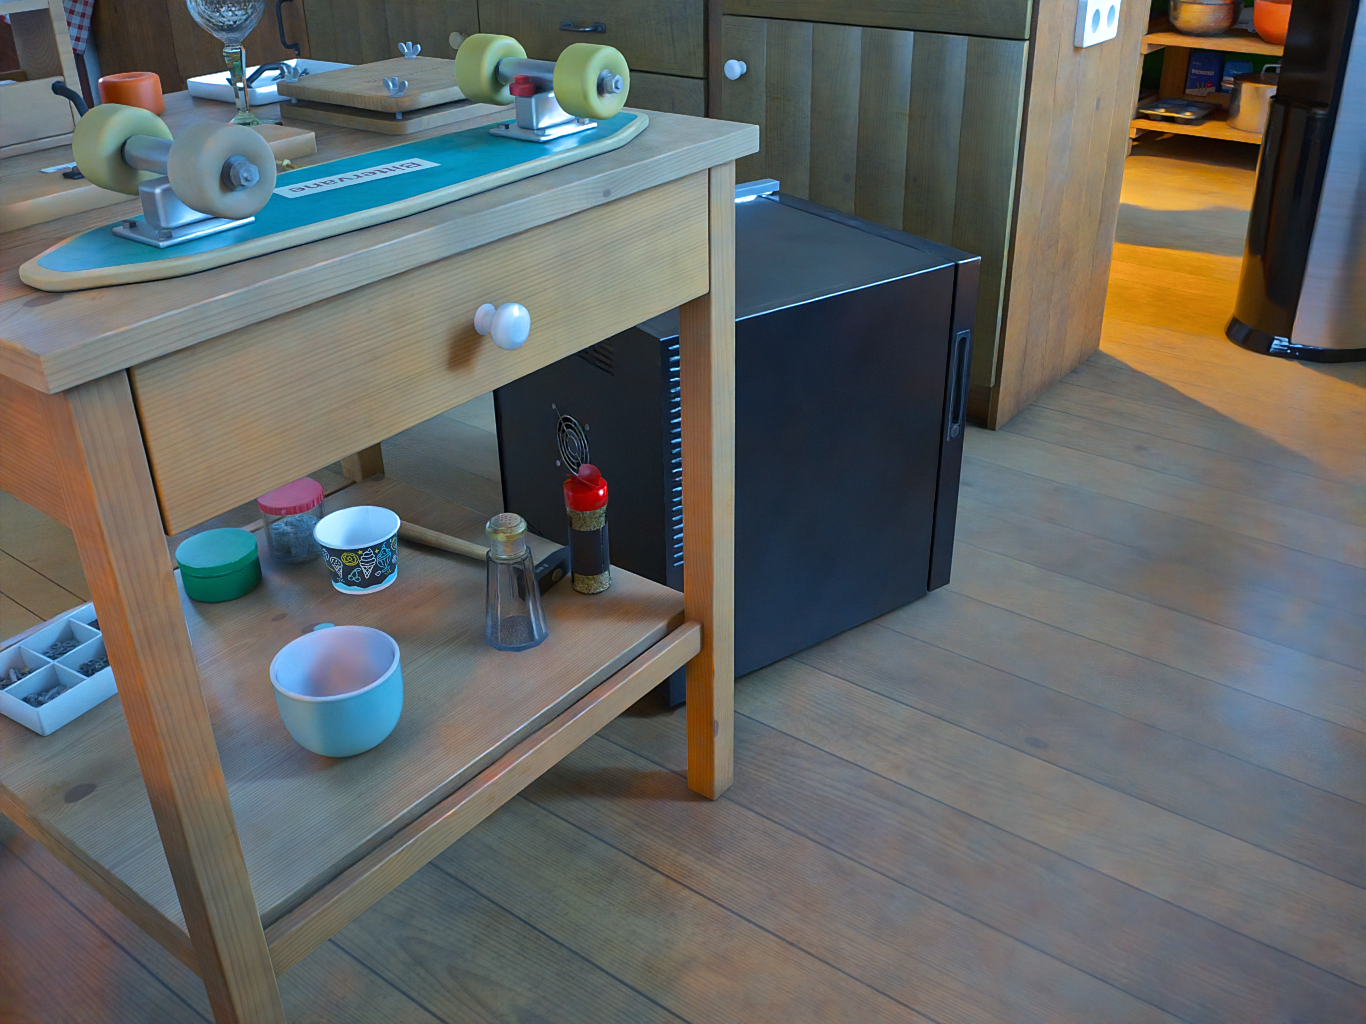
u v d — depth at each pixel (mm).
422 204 895
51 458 773
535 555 1482
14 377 700
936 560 1799
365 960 1272
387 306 873
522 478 1789
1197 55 4388
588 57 995
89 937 1300
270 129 1081
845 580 1700
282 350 813
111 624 790
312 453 857
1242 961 1247
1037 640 1747
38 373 678
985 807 1454
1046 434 2327
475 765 1162
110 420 730
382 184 929
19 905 1340
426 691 1253
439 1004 1222
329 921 1019
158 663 804
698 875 1369
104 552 753
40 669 1243
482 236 905
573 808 1467
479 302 943
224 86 1281
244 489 820
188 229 818
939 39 2090
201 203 767
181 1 3314
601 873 1374
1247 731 1563
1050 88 2109
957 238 2213
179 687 822
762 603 1622
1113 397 2470
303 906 1008
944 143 2158
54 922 1319
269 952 973
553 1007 1218
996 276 2196
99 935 1303
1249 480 2154
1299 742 1542
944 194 2196
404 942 1292
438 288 906
